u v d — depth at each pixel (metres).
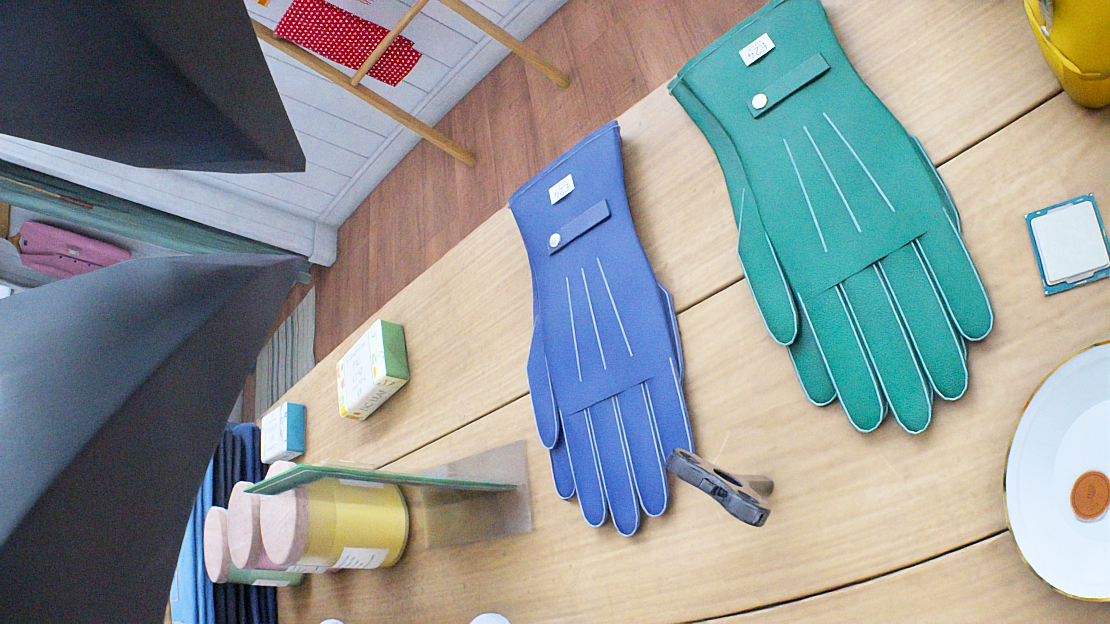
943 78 0.257
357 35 1.616
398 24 1.571
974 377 0.224
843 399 0.259
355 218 2.619
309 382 0.683
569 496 0.365
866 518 0.244
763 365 0.302
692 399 0.327
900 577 0.224
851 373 0.258
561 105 1.770
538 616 0.362
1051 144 0.212
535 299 0.425
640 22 1.616
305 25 1.535
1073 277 0.196
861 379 0.255
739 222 0.325
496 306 0.463
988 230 0.231
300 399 0.694
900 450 0.241
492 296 0.469
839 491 0.257
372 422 0.557
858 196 0.271
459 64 2.068
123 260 2.530
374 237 2.429
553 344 0.392
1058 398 0.185
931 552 0.218
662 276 0.361
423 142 2.330
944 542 0.215
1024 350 0.210
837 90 0.286
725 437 0.307
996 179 0.231
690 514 0.309
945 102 0.255
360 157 2.393
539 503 0.386
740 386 0.308
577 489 0.356
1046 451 0.187
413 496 0.398
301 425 0.661
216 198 2.323
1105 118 0.191
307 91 2.031
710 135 0.351
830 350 0.268
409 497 0.401
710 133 0.351
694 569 0.298
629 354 0.350
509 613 0.380
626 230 0.371
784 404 0.288
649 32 1.580
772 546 0.272
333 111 2.146
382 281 2.286
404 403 0.524
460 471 0.449
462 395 0.468
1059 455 0.184
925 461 0.231
